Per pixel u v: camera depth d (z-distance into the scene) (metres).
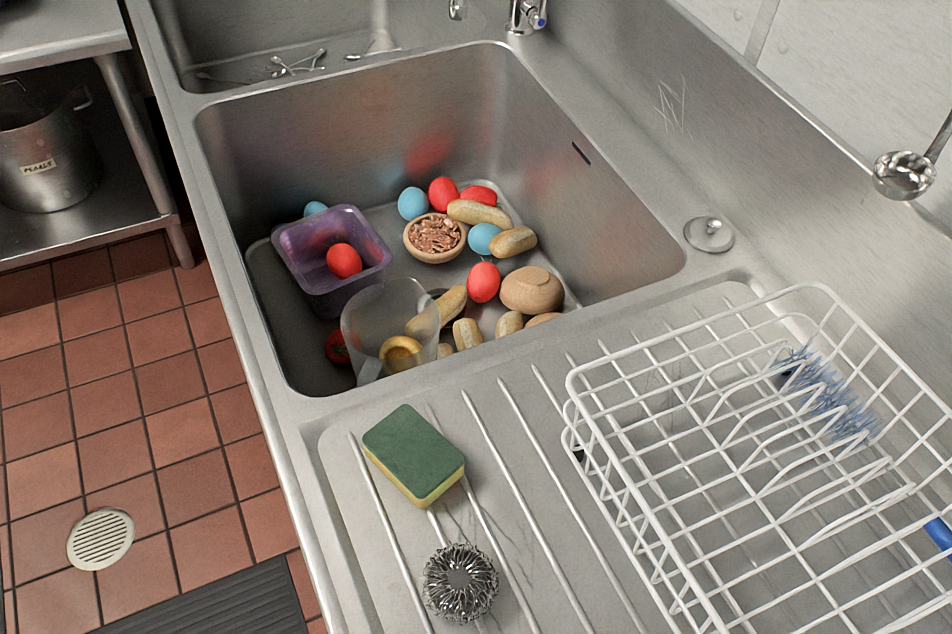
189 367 1.927
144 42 1.256
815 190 0.857
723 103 0.954
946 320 0.751
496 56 1.306
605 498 0.734
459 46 1.279
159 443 1.787
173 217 1.972
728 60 0.921
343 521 0.741
